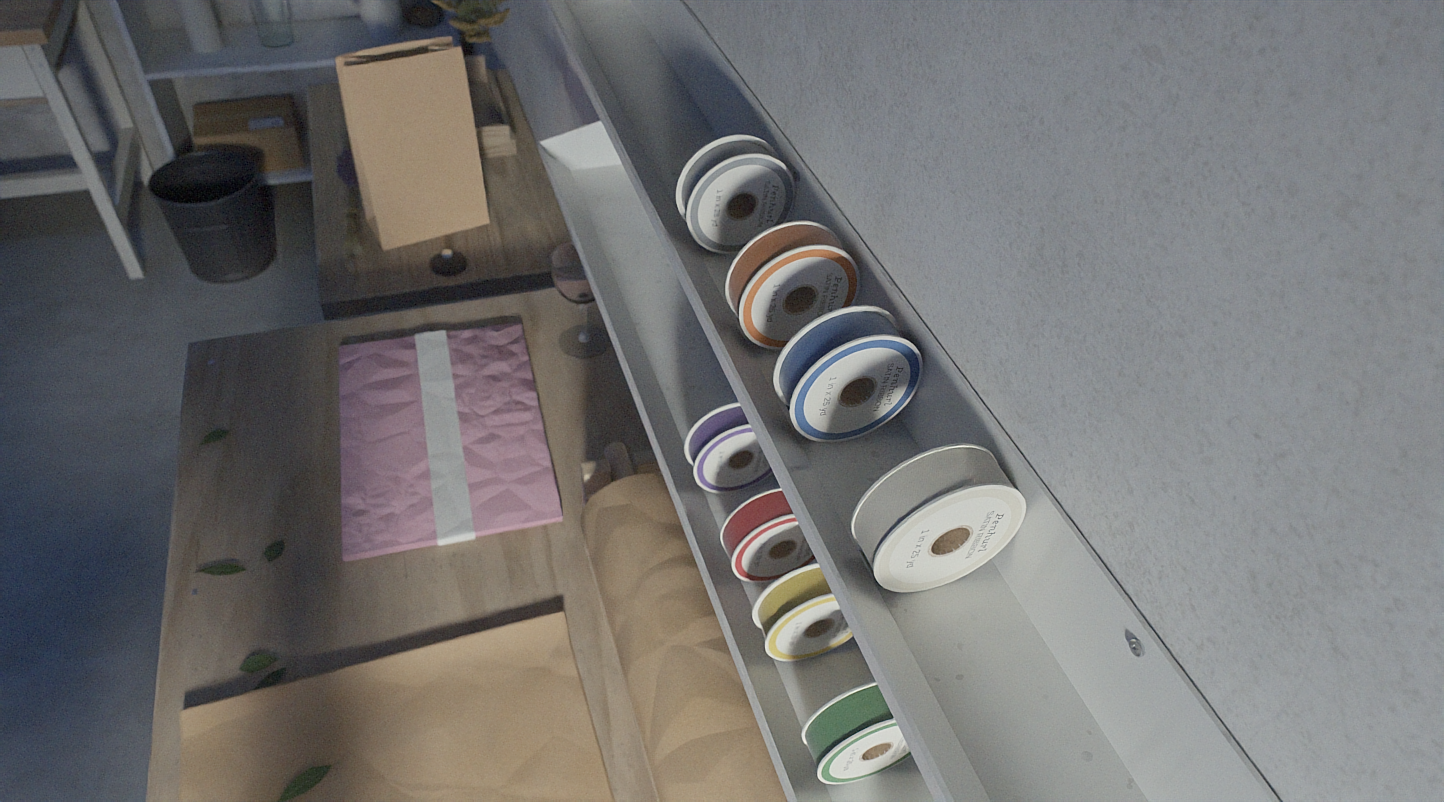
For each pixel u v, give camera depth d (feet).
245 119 9.746
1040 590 1.562
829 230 1.984
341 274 5.274
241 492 3.808
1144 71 1.168
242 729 3.103
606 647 3.415
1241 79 1.038
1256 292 1.069
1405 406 0.926
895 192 1.821
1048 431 1.490
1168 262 1.187
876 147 1.861
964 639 1.570
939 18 1.573
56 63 8.320
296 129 9.923
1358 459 0.985
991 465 1.513
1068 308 1.389
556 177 3.677
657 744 2.618
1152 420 1.264
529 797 3.011
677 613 2.806
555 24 2.927
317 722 3.140
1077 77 1.284
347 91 4.837
